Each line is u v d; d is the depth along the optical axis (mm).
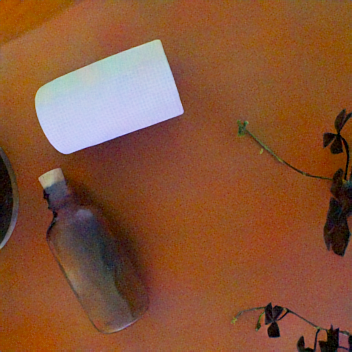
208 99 184
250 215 185
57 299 199
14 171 198
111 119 152
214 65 183
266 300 187
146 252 192
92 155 192
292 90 179
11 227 197
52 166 195
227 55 182
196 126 186
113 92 145
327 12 175
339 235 115
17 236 200
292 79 179
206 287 190
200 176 187
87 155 193
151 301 193
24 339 204
